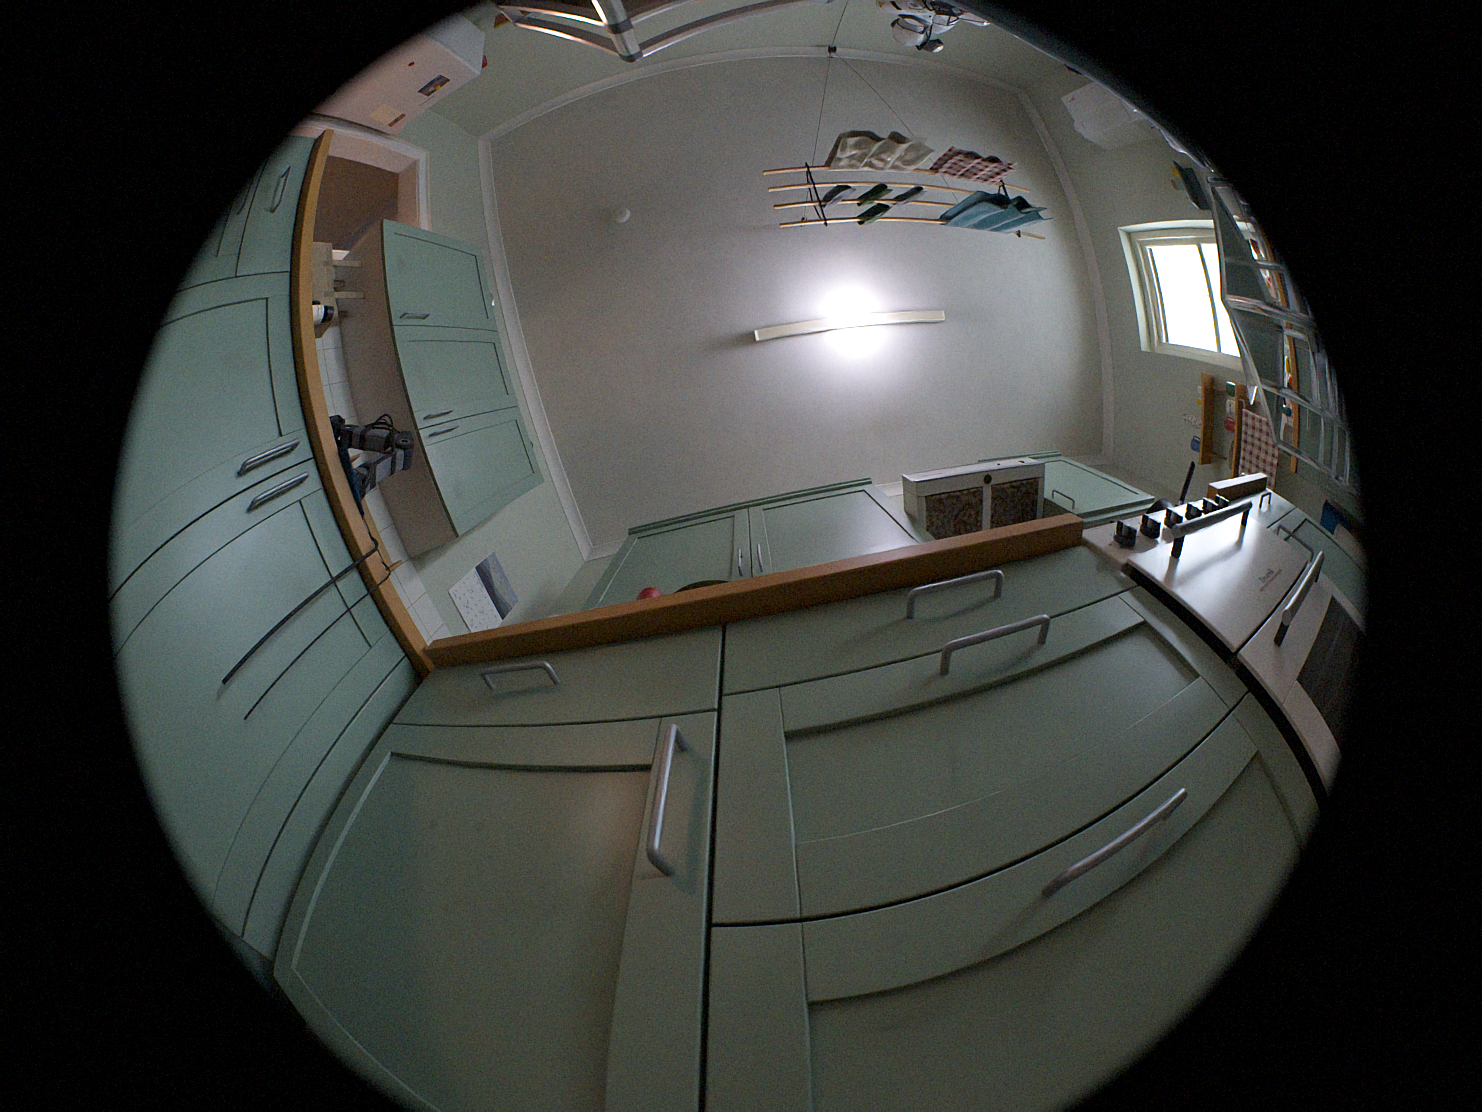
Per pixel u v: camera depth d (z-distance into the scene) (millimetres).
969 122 987
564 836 281
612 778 339
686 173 1454
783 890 210
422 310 853
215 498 166
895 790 266
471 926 186
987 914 147
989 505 1224
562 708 435
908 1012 109
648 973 161
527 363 2015
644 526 1844
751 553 1330
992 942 128
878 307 1878
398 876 217
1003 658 339
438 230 1053
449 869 239
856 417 2225
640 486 2452
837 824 255
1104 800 170
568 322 1923
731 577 1209
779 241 1701
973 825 210
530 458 1596
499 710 450
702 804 290
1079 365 1879
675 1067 93
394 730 436
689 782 313
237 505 216
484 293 1199
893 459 2346
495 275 1650
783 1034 112
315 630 380
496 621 1596
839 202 1204
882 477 2408
